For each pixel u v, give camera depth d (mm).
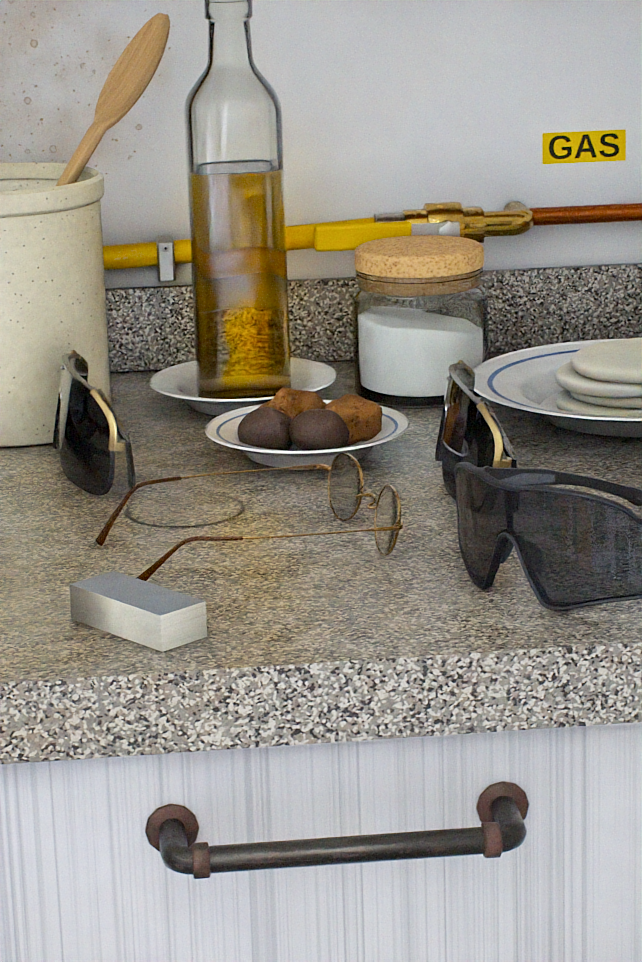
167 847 1087
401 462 1412
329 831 1129
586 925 1156
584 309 1684
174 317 1656
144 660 1093
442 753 1124
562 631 1115
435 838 1089
